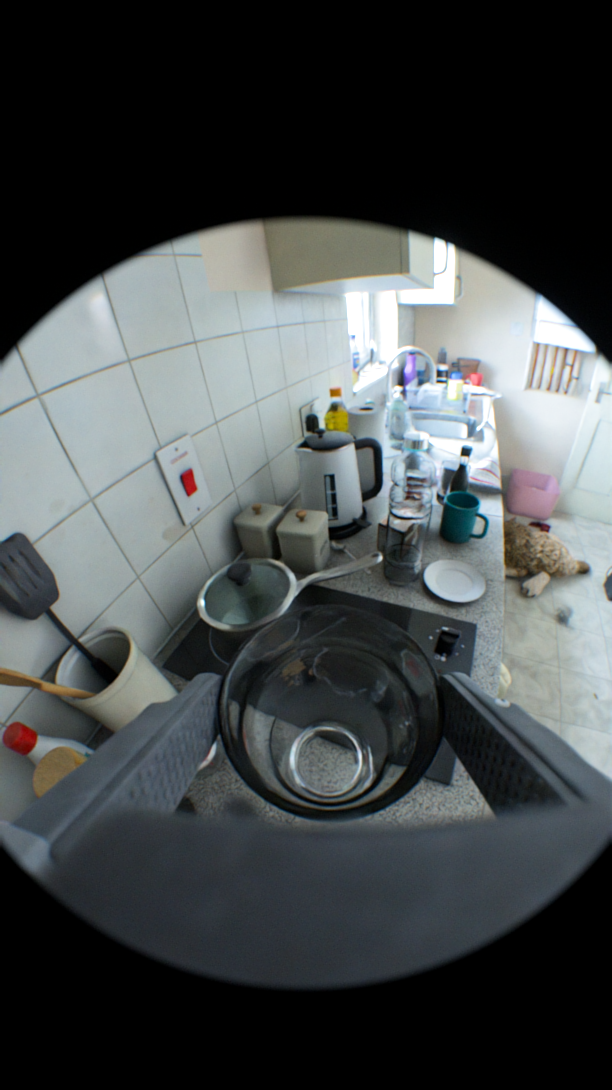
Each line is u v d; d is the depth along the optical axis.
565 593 1.657
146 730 0.078
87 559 0.406
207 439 0.555
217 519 0.647
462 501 0.680
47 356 0.266
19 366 0.243
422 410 1.473
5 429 0.257
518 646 1.472
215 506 0.630
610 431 1.631
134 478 0.441
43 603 0.337
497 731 0.075
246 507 0.729
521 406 1.963
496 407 2.061
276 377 0.686
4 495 0.280
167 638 0.592
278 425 0.754
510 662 1.420
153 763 0.071
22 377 0.251
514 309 1.513
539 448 2.108
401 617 0.557
